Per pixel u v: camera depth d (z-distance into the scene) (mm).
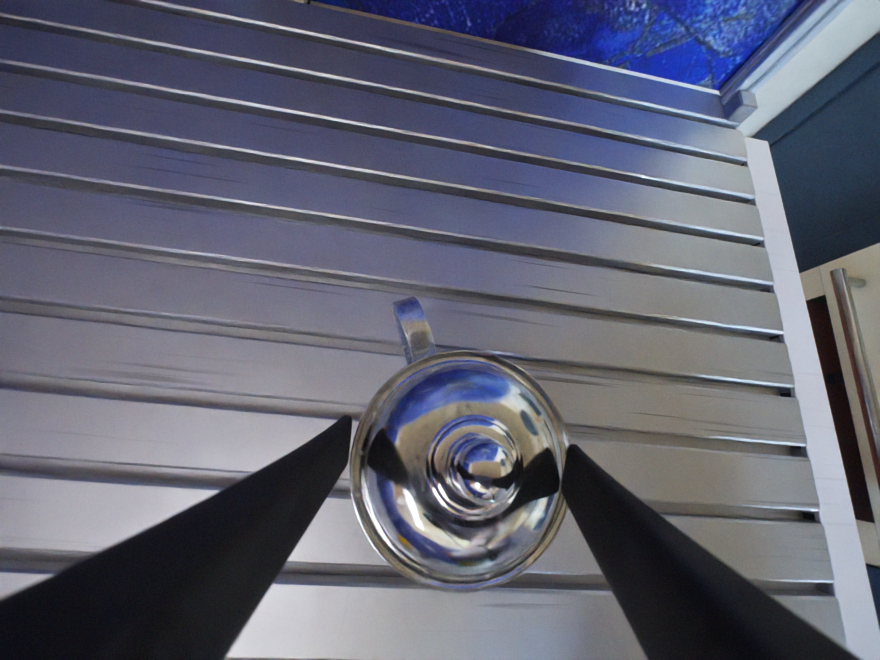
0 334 189
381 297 226
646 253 267
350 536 186
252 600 66
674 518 214
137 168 227
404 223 244
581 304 247
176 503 179
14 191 211
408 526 111
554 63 312
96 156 225
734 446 246
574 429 233
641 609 72
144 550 51
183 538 55
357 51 282
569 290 248
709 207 290
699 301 262
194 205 238
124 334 198
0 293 194
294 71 270
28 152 219
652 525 76
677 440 241
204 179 232
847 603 217
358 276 230
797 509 228
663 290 260
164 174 228
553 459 124
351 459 126
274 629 170
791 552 218
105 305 201
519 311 238
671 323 267
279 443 194
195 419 191
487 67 298
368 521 122
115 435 183
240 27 272
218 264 229
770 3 265
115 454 181
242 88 256
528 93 297
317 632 172
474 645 180
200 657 51
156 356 197
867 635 214
